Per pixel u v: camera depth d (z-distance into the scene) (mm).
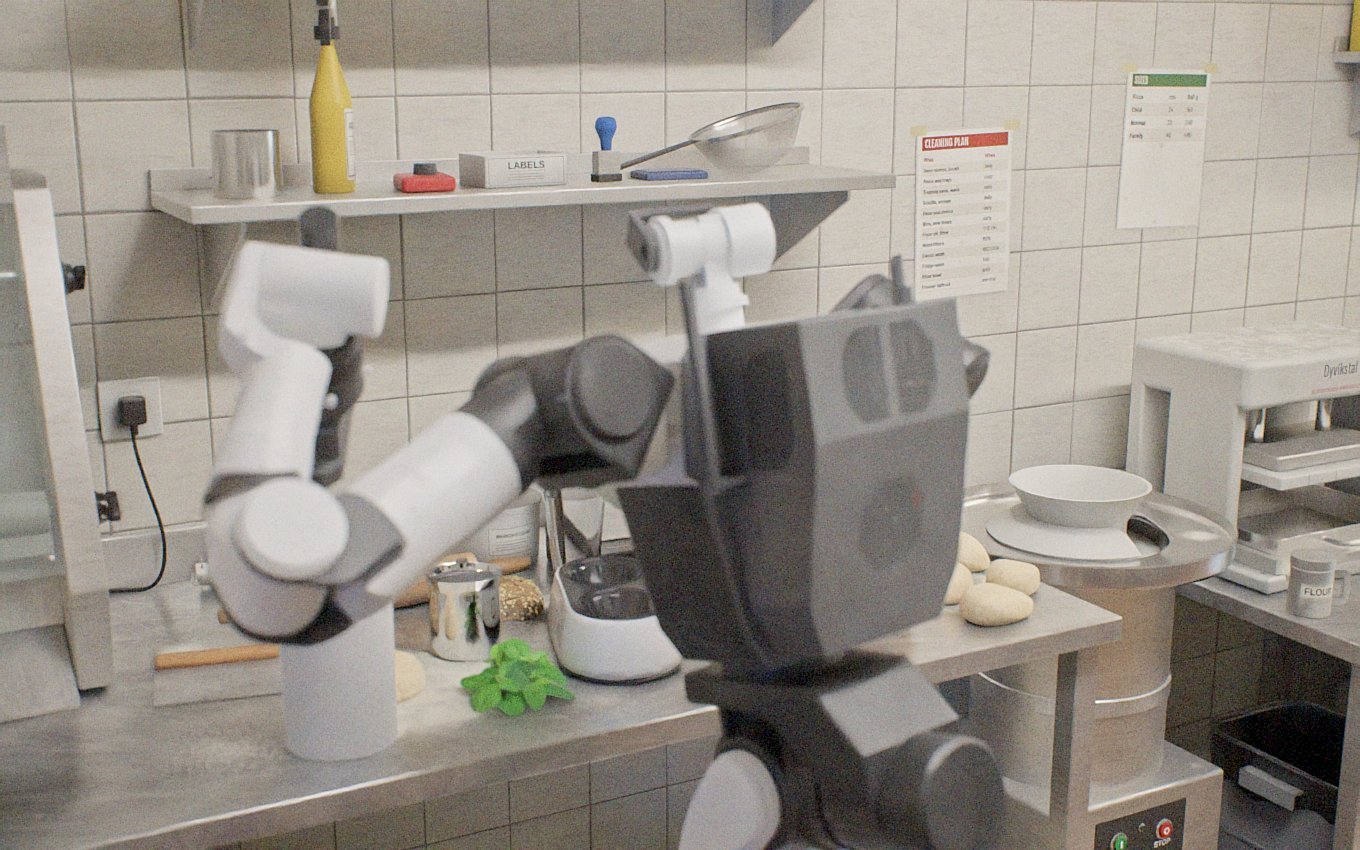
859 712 1397
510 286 2490
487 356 2496
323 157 2136
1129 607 2545
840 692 1408
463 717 1848
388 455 2451
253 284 1295
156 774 1706
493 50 2398
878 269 2817
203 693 1910
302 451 1229
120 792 1665
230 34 2212
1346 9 3235
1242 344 2935
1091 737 2229
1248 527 3073
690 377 1364
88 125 2149
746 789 1447
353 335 1377
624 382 1296
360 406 2414
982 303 2944
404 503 1213
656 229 1472
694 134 2510
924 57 2770
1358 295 3433
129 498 2278
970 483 3020
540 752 1777
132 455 2268
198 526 2315
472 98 2397
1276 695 3576
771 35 2618
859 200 2767
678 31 2536
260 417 1224
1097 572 2431
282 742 1784
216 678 1947
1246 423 3150
